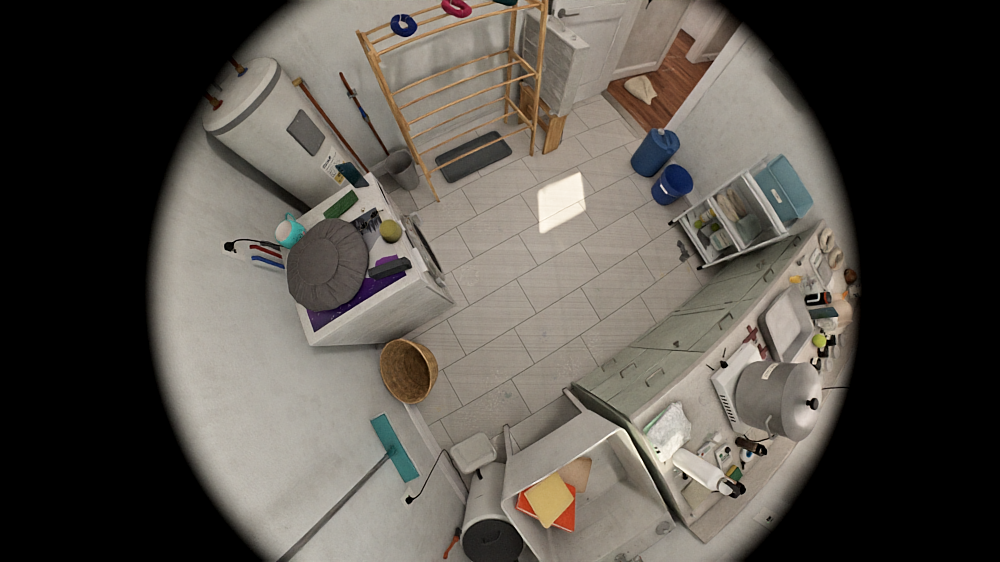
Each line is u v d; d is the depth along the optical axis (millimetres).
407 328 1546
